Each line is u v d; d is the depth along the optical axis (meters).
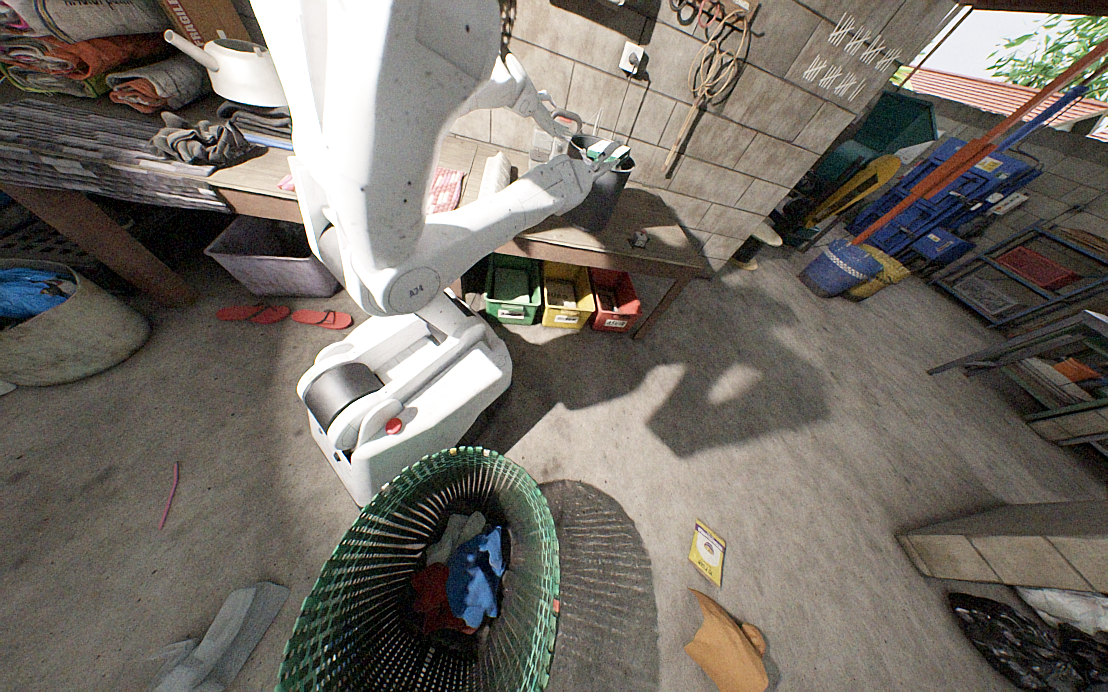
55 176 0.664
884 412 1.900
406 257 0.300
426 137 0.229
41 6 0.616
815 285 2.813
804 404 1.721
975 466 1.807
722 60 1.215
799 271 3.115
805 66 1.266
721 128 1.437
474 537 0.825
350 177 0.218
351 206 0.233
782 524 1.192
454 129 1.304
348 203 0.232
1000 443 2.059
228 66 0.773
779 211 3.385
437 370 0.816
